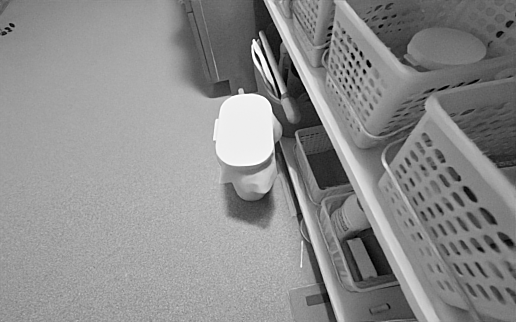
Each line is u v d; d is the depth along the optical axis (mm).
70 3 1583
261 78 643
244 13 723
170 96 1046
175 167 844
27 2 1612
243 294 619
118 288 646
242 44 813
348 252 396
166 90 1070
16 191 827
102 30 1384
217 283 637
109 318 611
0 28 1440
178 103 1019
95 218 757
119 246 706
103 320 610
